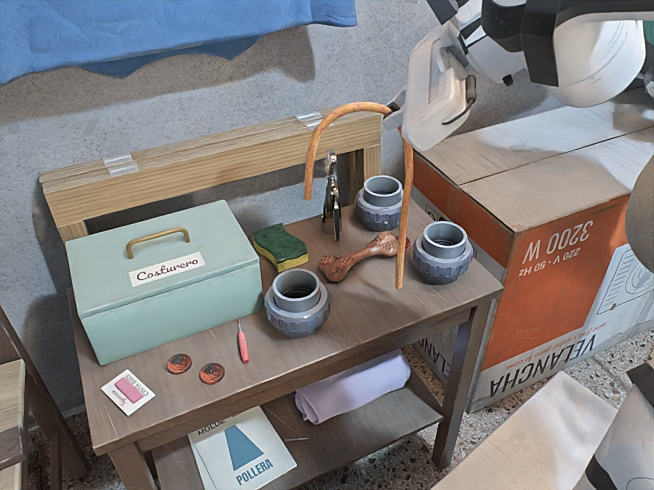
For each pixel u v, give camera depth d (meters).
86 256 0.860
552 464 0.807
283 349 0.863
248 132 1.122
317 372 0.898
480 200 1.157
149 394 0.793
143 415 0.773
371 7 1.120
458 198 1.214
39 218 1.066
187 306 0.848
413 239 1.072
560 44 0.469
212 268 0.836
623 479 0.448
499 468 0.802
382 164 1.381
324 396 1.175
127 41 0.845
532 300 1.258
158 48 0.871
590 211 1.148
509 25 0.464
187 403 0.788
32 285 1.142
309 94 1.172
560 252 1.189
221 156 1.068
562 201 1.150
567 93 0.530
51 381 1.312
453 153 1.305
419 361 1.615
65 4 0.782
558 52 0.477
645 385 0.476
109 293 0.796
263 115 1.152
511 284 1.175
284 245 1.021
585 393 0.901
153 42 0.863
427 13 1.186
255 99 1.123
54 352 1.266
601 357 1.621
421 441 1.416
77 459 1.311
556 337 1.431
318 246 1.058
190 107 1.072
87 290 0.801
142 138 1.065
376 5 1.122
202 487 1.107
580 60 0.486
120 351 0.840
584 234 1.191
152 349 0.865
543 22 0.445
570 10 0.430
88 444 1.418
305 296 0.913
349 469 1.359
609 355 1.627
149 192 1.040
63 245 1.121
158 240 0.890
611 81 0.510
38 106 0.949
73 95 0.964
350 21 0.972
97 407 0.784
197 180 1.071
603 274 1.337
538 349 1.424
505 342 1.322
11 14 0.763
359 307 0.932
